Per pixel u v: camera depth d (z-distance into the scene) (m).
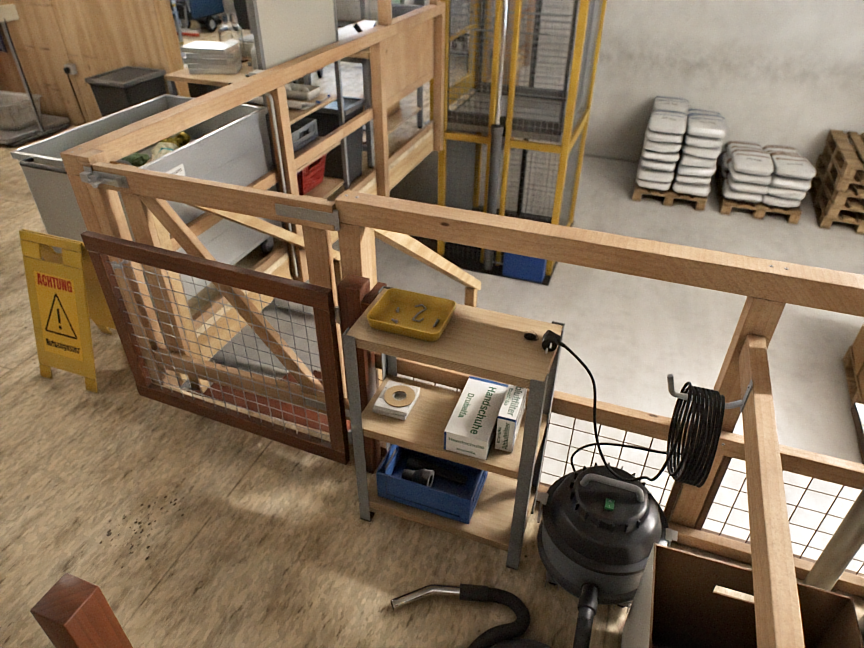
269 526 1.938
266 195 1.756
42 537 1.898
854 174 6.196
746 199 6.679
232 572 1.806
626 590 1.607
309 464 2.148
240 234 3.031
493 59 4.817
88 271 2.370
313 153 3.444
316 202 1.713
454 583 1.784
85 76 4.838
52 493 2.036
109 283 2.039
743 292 1.422
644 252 1.454
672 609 1.549
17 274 3.183
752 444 1.211
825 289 1.353
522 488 1.611
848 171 6.200
